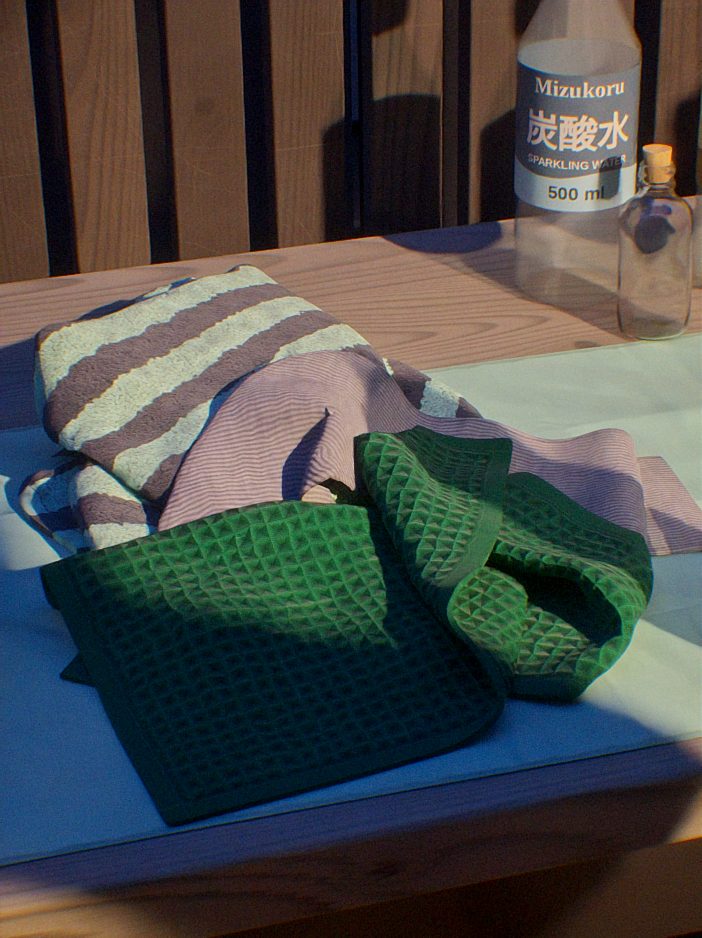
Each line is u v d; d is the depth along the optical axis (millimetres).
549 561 901
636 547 932
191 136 1282
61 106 1265
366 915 834
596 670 864
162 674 867
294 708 851
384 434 973
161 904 777
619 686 869
